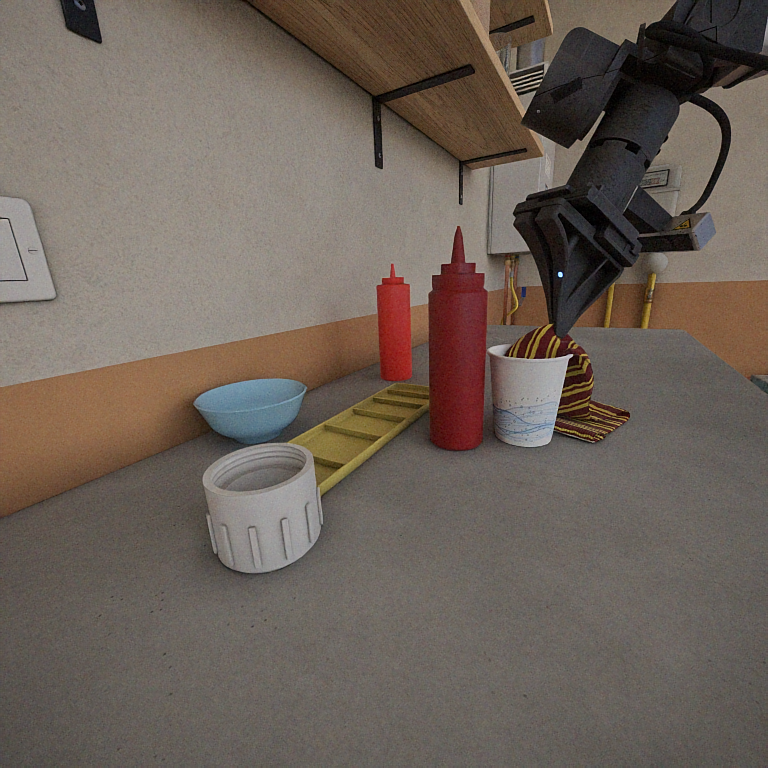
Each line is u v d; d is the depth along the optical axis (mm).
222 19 396
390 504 278
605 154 306
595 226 320
